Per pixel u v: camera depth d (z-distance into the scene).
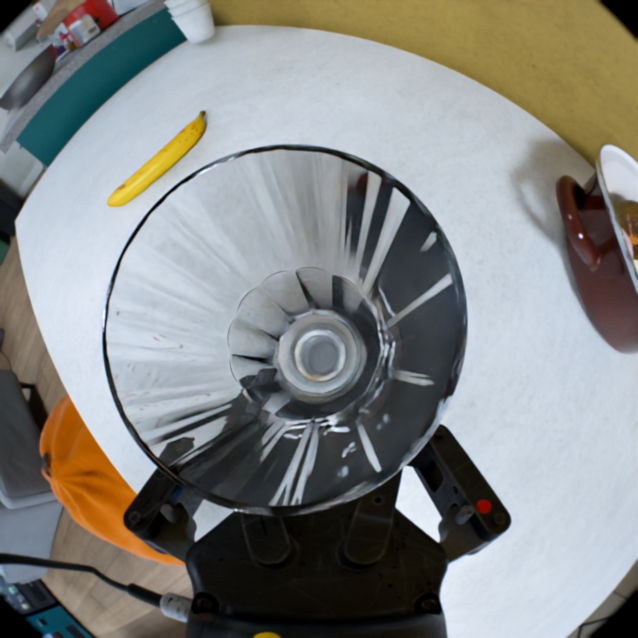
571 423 0.182
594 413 0.179
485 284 0.222
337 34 0.336
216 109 0.307
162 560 0.589
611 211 0.119
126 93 0.379
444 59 0.293
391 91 0.282
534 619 0.105
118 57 0.354
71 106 0.355
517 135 0.253
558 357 0.199
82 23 0.189
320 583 0.055
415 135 0.262
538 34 0.131
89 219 0.295
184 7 0.241
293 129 0.279
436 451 0.098
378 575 0.056
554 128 0.256
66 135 0.403
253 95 0.305
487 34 0.195
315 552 0.065
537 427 0.189
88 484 0.561
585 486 0.160
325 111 0.282
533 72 0.200
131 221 0.279
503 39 0.184
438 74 0.288
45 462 0.476
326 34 0.339
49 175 0.360
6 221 1.285
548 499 0.168
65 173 0.343
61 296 0.275
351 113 0.277
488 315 0.216
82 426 0.624
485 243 0.229
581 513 0.151
